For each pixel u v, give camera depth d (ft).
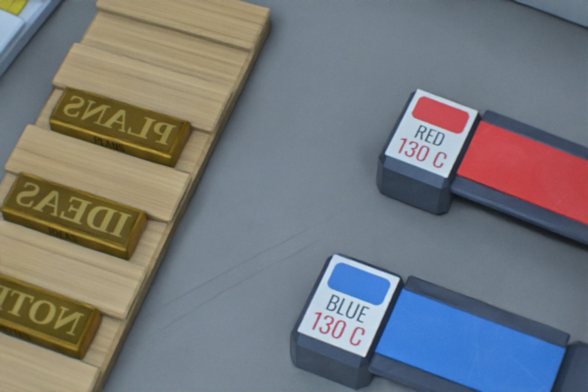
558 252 2.040
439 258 2.035
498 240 2.052
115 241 1.967
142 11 2.221
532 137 2.034
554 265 2.028
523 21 2.282
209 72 2.173
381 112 2.179
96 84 2.141
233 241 2.052
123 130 2.072
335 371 1.884
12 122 2.170
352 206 2.085
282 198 2.092
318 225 2.067
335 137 2.153
